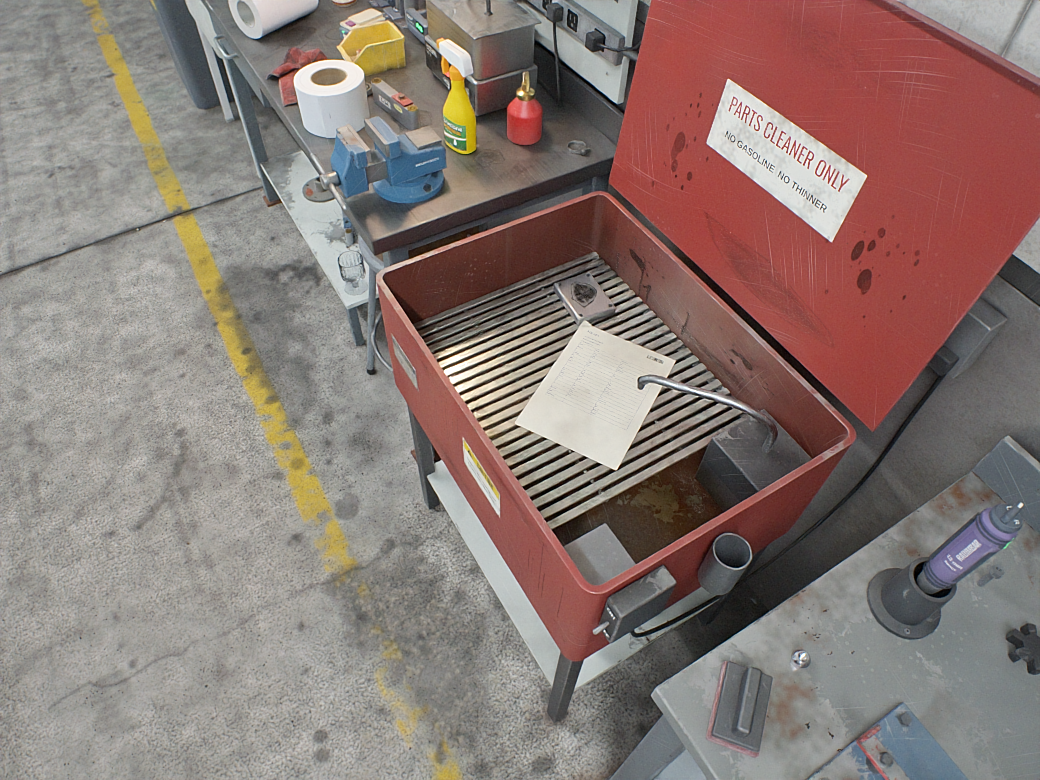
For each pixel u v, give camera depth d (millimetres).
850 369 1126
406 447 2146
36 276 2576
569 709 1695
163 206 2830
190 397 2245
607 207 1511
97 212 2805
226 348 2373
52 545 1923
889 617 920
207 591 1856
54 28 3801
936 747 816
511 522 1162
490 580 1701
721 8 1103
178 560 1907
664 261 1408
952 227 904
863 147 976
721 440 1255
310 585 1874
